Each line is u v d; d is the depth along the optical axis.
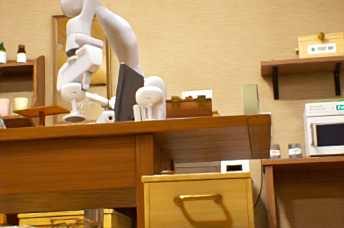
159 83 2.566
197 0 3.874
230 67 3.775
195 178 1.309
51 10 3.956
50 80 3.872
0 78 3.906
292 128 3.670
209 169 2.352
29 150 1.824
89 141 1.811
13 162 1.822
